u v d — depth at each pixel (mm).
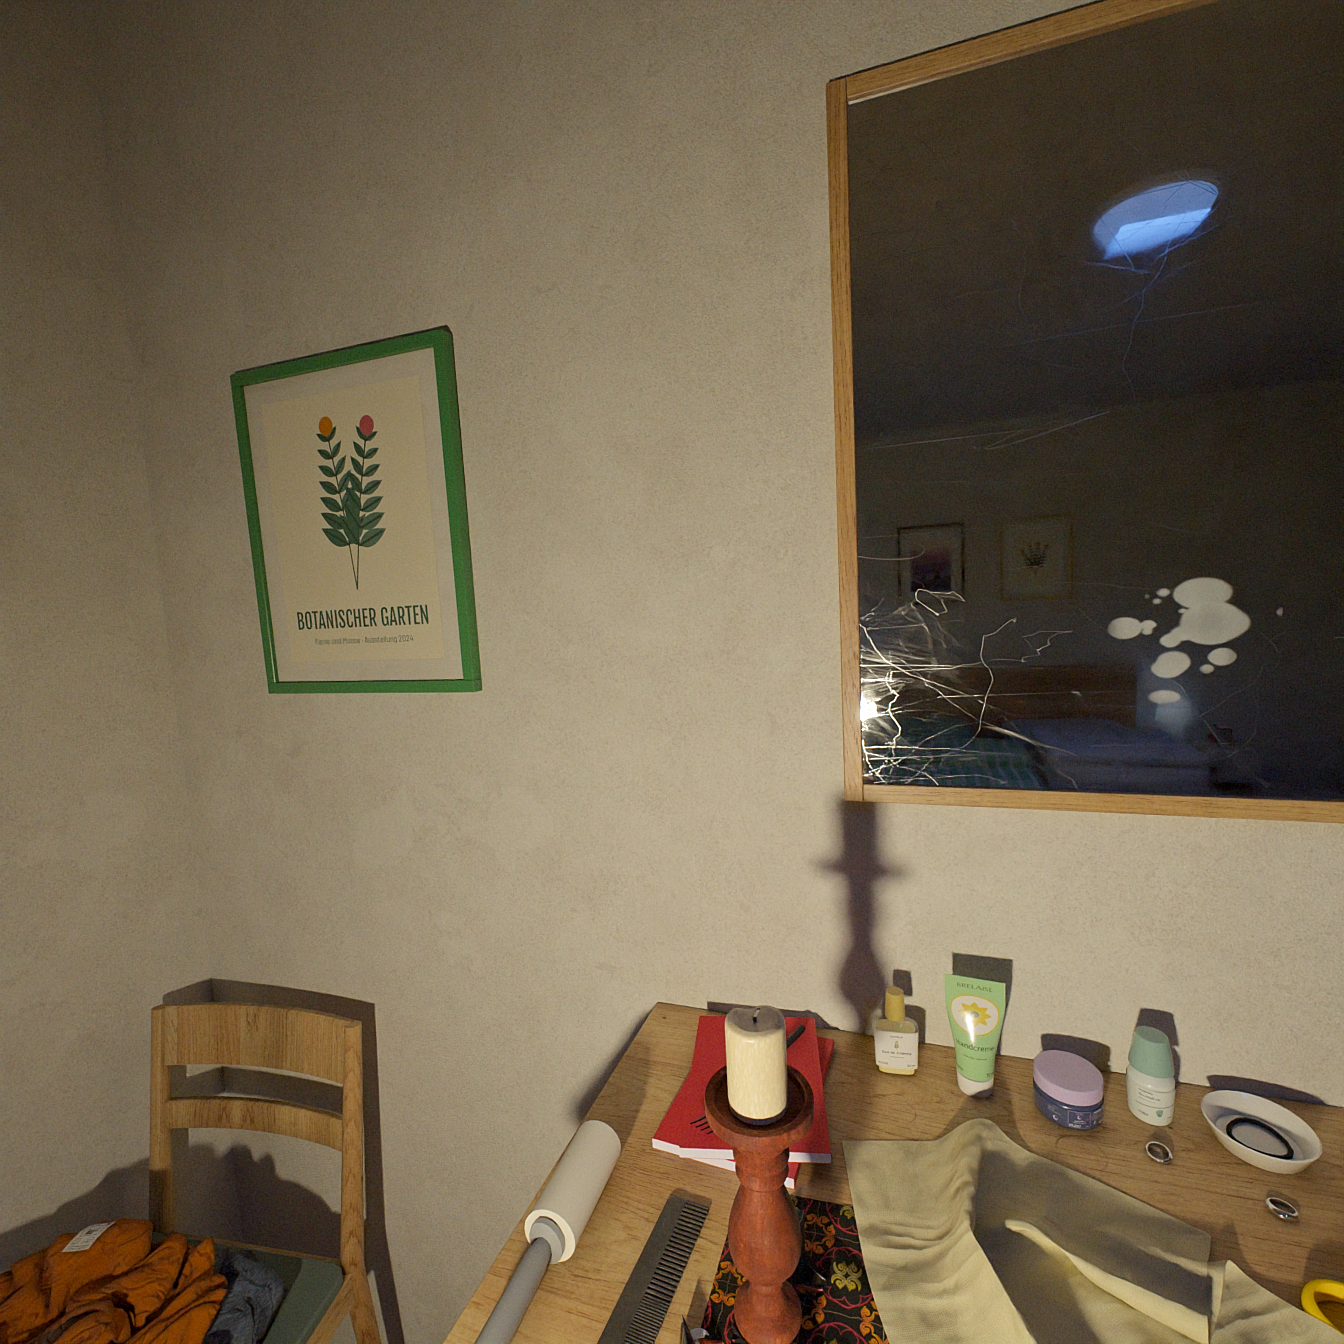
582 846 935
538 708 934
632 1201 612
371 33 901
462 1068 1049
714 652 843
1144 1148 642
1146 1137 655
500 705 953
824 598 792
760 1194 422
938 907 789
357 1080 994
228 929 1186
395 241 925
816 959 844
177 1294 821
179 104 1018
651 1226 586
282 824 1116
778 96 748
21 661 965
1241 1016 702
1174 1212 575
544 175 845
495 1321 480
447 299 909
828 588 789
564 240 846
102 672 1061
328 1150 1167
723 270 788
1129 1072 685
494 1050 1025
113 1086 1067
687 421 821
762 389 789
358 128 924
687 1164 649
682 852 887
